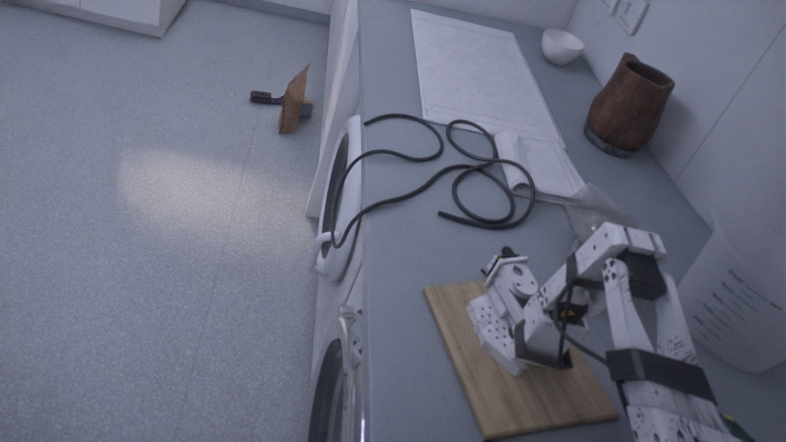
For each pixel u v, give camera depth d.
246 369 1.300
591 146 0.974
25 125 1.963
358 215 0.735
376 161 0.841
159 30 2.721
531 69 1.227
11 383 1.160
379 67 1.113
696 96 0.905
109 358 1.258
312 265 1.192
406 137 0.911
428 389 0.514
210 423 1.166
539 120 1.021
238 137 2.156
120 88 2.296
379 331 0.568
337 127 1.651
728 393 0.568
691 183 0.873
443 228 0.730
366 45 1.191
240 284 1.536
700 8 0.938
